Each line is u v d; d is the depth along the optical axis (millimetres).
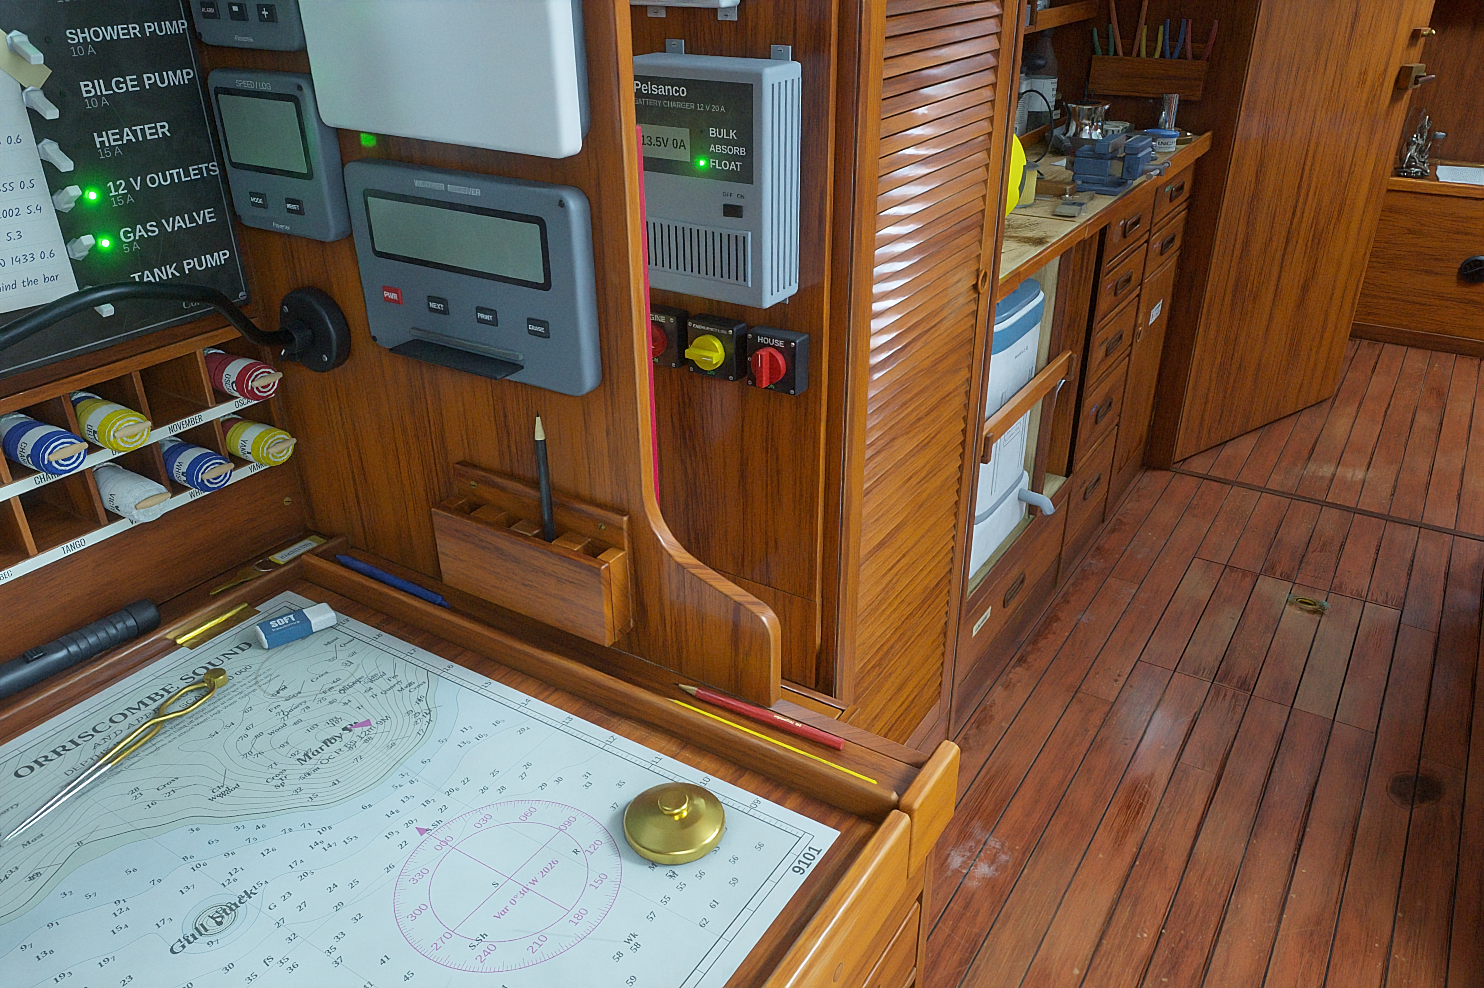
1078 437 2418
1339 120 2985
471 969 571
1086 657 2356
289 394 918
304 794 686
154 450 842
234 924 598
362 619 858
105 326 775
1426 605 2518
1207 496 2994
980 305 1647
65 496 835
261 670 800
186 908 608
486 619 856
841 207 1228
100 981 567
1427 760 2062
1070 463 2452
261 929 595
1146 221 2471
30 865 637
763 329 1309
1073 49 2830
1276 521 2869
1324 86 2883
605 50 617
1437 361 3862
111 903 612
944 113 1377
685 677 790
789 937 588
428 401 823
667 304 1394
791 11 1151
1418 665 2320
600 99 632
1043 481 2255
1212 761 2065
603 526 760
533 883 621
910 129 1321
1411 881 1807
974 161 1505
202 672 798
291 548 949
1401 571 2648
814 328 1290
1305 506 2939
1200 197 2807
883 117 1240
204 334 853
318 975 569
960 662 2083
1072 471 2457
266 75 749
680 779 695
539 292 690
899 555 1625
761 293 1220
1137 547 2759
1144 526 2852
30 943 588
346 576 881
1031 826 1923
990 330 1694
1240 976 1650
